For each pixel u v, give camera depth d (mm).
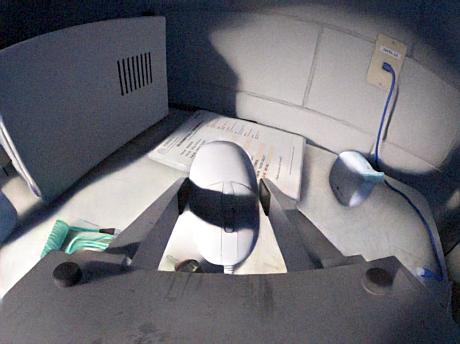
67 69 222
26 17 639
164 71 427
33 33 697
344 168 305
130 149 403
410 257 234
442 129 278
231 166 141
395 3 201
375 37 269
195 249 253
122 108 360
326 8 283
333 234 277
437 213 378
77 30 204
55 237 215
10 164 341
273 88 449
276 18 343
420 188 381
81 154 307
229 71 470
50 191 263
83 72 250
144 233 74
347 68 340
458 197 314
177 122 496
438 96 251
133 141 425
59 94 227
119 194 311
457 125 247
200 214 134
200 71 503
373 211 312
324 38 326
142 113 419
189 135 422
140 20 297
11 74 145
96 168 353
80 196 299
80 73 245
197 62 489
